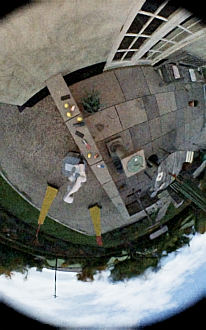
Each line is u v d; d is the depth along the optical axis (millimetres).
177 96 1460
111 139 1792
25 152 1458
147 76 1210
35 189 1938
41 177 1803
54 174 1828
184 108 1645
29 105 1002
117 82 1255
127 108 1533
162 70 1113
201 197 740
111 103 1448
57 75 690
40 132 1366
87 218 2987
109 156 1969
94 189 2239
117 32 269
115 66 983
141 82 1280
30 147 1441
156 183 1697
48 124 1338
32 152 1497
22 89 571
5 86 348
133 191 2689
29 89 660
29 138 1358
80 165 928
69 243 4735
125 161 1028
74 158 1426
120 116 1594
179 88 1342
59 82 744
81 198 2335
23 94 663
